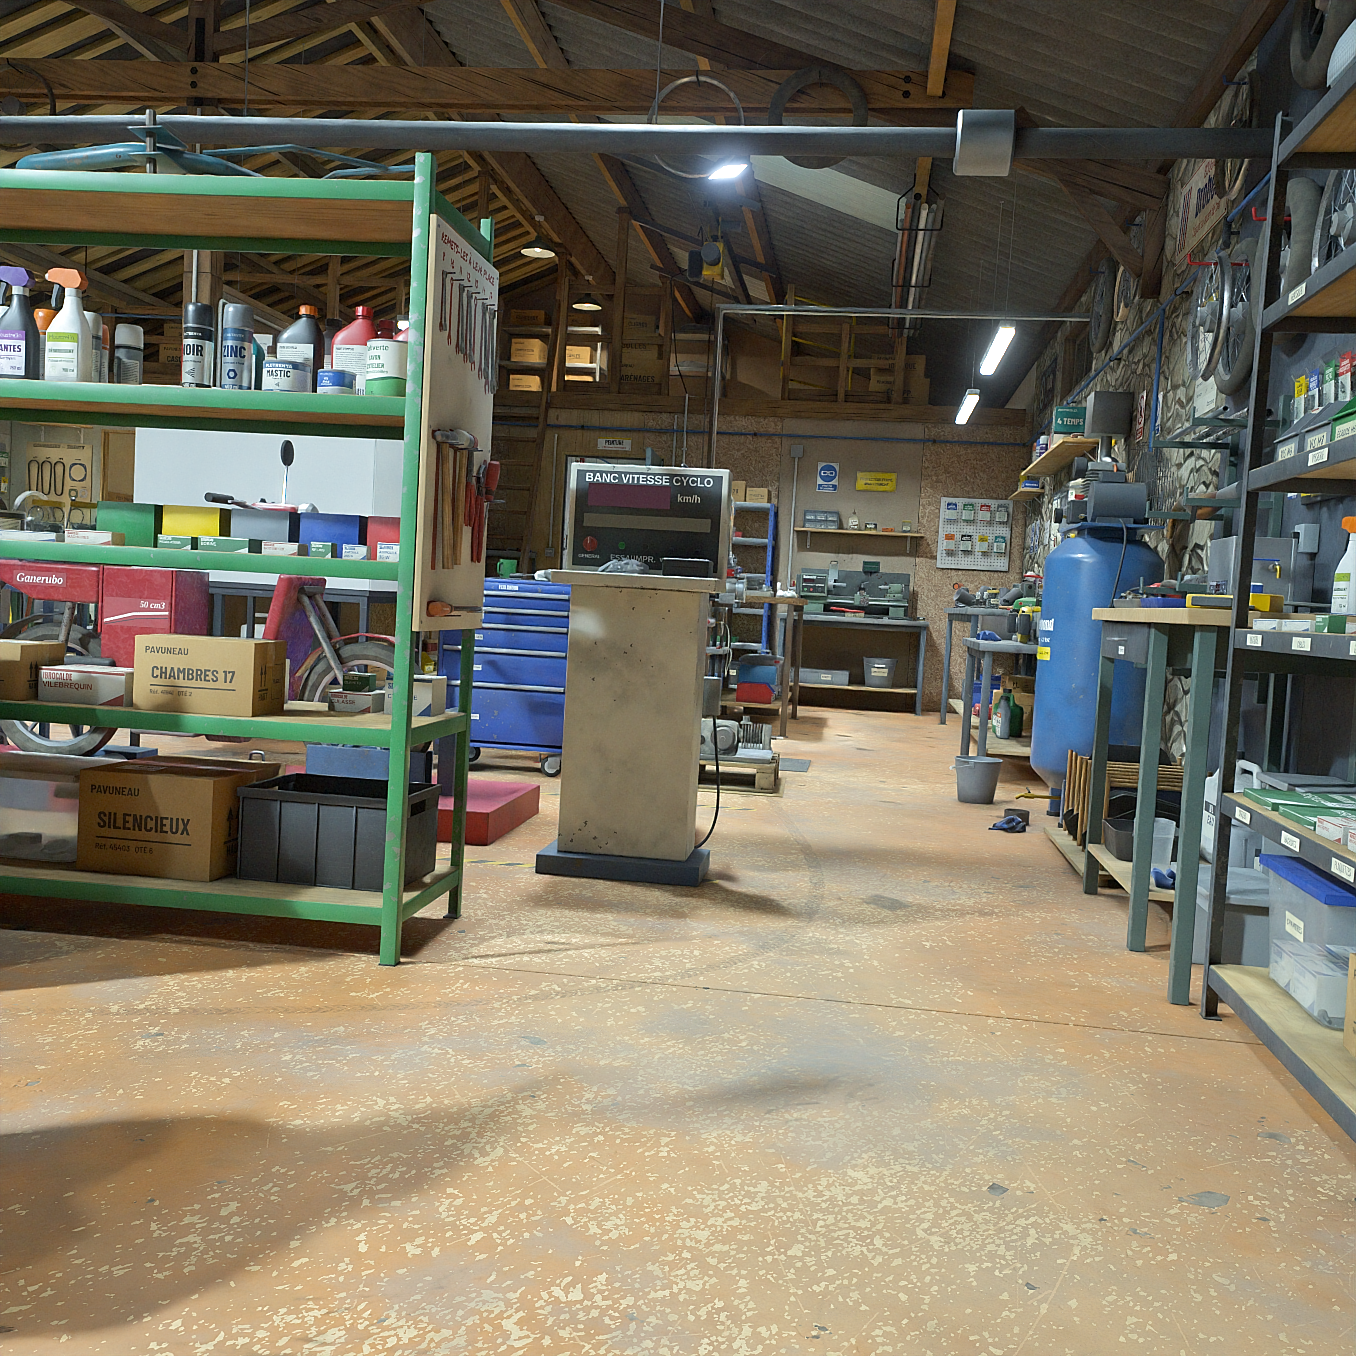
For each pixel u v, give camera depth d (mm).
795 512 11805
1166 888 3619
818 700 11856
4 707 3119
